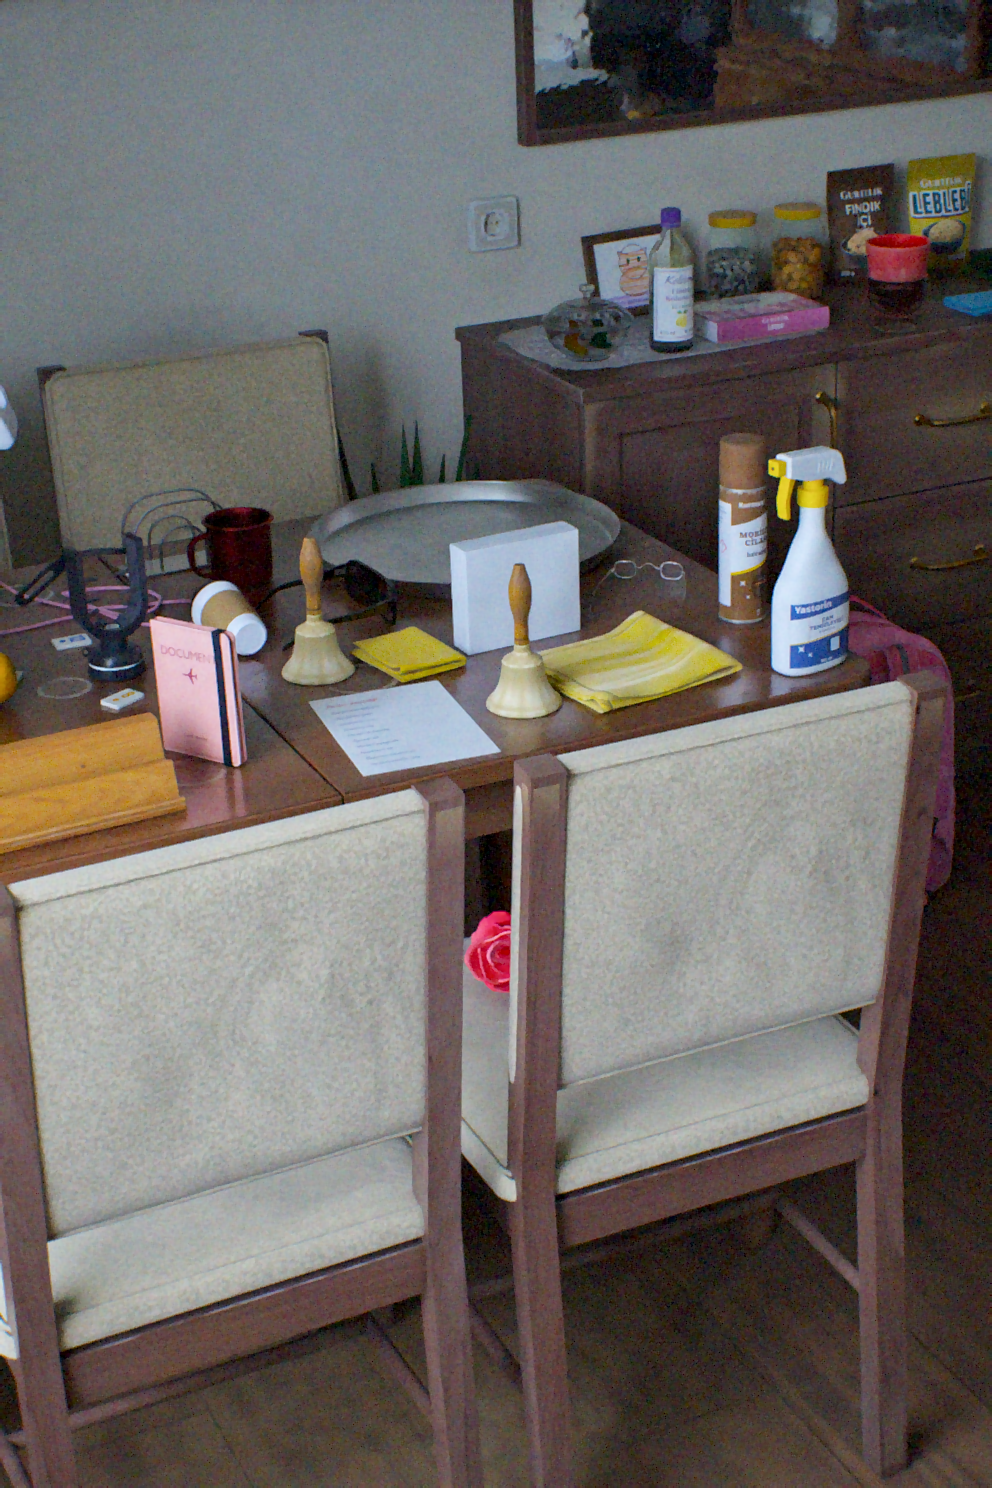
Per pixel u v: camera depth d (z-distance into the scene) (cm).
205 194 364.2
